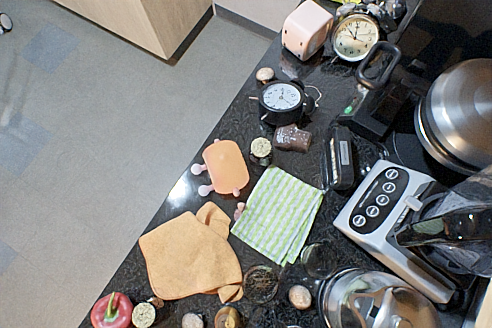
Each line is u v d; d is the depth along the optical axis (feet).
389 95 1.983
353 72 2.567
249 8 5.793
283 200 2.210
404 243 1.351
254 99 2.530
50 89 6.159
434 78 2.410
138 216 5.292
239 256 2.156
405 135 2.297
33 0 6.901
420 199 1.716
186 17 5.698
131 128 5.814
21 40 6.570
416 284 1.793
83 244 5.186
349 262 2.112
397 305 1.313
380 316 1.313
